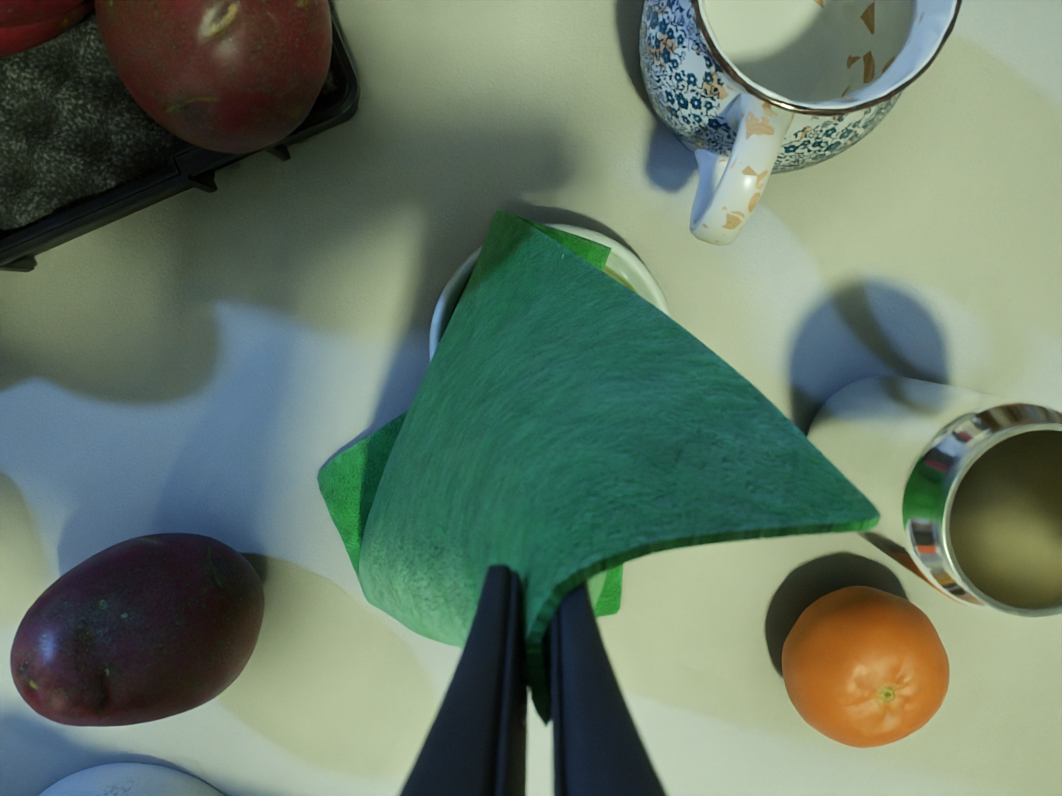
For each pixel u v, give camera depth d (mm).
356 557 354
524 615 116
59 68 328
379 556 266
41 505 364
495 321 271
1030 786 380
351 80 312
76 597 301
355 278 355
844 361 360
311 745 376
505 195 352
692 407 163
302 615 370
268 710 374
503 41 345
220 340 357
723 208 265
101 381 359
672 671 373
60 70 327
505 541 143
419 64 346
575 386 184
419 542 213
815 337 359
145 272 354
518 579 121
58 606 299
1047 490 294
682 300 357
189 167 315
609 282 242
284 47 264
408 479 252
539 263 277
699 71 274
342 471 355
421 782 87
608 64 346
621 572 366
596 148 350
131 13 255
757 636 372
